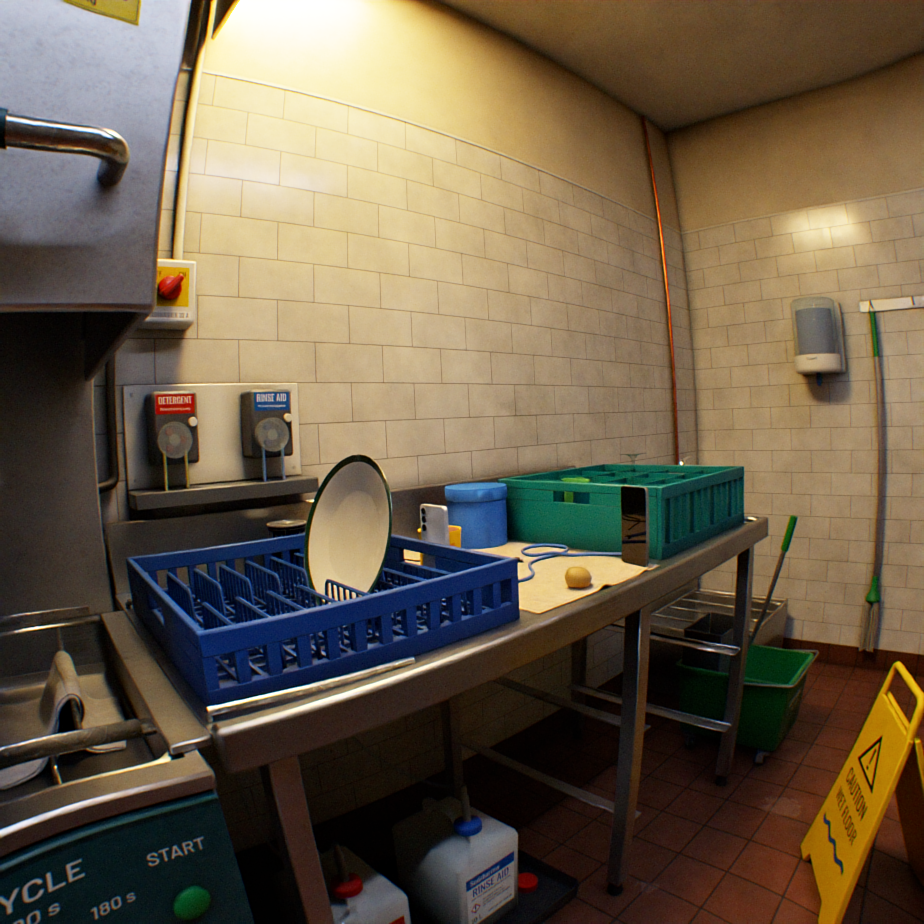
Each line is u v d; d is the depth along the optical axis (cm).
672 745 181.7
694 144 258.6
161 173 44.7
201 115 116.9
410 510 154.6
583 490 135.7
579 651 194.4
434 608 79.0
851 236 204.9
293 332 136.1
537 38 191.1
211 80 117.4
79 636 86.3
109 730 48.4
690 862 117.9
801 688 165.3
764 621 208.1
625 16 172.2
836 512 221.1
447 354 168.1
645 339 241.9
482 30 180.8
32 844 35.6
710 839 125.6
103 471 106.0
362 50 147.1
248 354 128.4
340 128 143.2
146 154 43.5
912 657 189.4
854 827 91.9
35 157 36.7
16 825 34.7
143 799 41.7
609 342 223.1
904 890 97.6
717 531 140.4
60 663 65.9
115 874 38.5
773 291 238.1
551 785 132.0
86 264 40.8
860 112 190.7
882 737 94.8
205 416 120.7
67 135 32.8
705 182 257.5
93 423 91.9
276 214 132.1
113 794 40.2
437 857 102.0
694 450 272.0
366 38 147.8
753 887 104.4
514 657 79.3
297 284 136.5
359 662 70.6
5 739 58.7
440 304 166.5
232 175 123.7
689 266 270.4
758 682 156.7
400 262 157.1
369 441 150.4
